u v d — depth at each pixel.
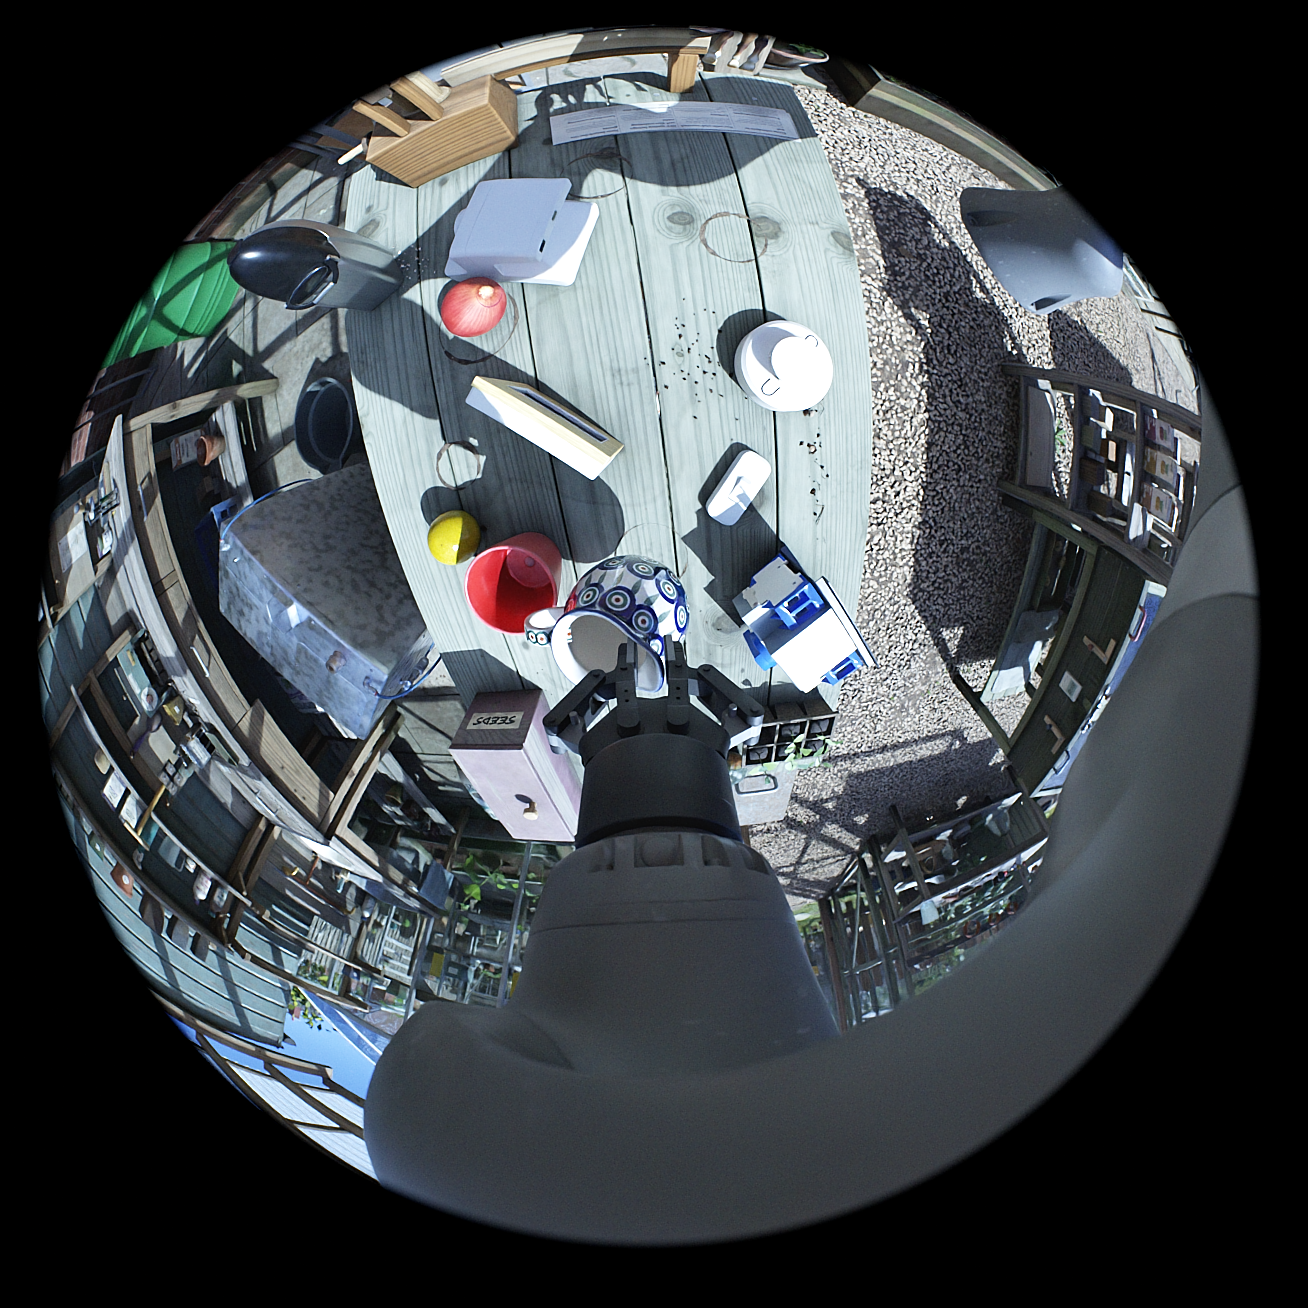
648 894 0.093
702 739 0.196
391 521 0.429
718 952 0.076
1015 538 1.127
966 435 0.935
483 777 0.519
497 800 0.554
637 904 0.090
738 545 0.453
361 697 0.513
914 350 0.799
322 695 0.519
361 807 1.637
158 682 0.493
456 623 0.520
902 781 2.035
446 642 0.539
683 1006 0.061
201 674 0.594
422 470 0.394
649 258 0.265
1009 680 1.305
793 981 0.072
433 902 1.496
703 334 0.316
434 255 0.234
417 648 0.643
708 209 0.221
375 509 0.660
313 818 0.989
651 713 0.216
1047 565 0.931
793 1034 0.053
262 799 0.865
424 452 0.382
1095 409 0.405
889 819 2.339
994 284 0.528
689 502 0.425
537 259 0.213
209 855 0.607
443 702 1.656
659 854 0.110
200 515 0.780
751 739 0.216
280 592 0.397
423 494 0.412
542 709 0.572
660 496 0.422
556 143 0.146
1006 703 1.681
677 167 0.183
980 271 0.517
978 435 0.919
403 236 0.204
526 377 0.342
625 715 0.203
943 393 0.865
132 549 0.268
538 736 0.541
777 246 0.244
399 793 1.686
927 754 1.896
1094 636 0.636
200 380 0.562
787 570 0.398
